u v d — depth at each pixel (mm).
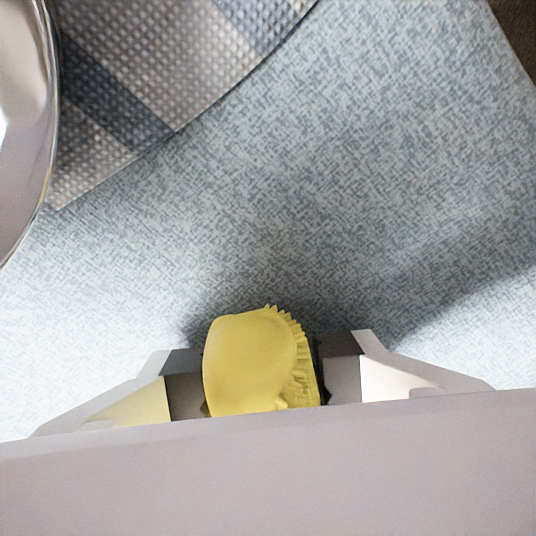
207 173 85
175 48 73
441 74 76
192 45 73
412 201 88
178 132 81
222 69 74
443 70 76
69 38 72
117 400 75
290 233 92
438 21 72
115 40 72
